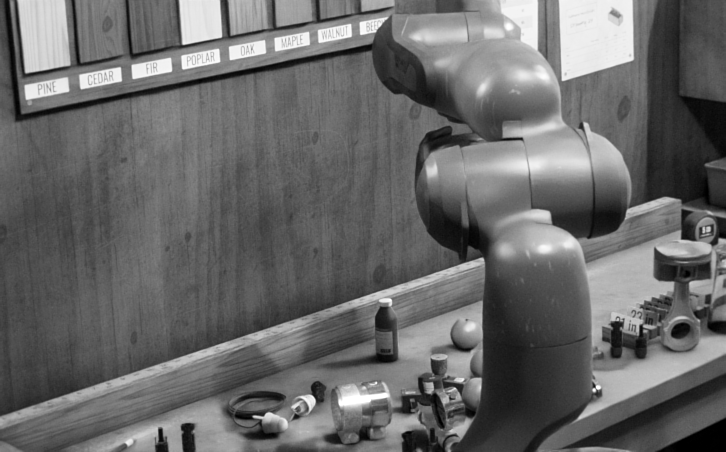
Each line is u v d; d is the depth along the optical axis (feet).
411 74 6.309
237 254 8.702
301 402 8.104
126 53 7.956
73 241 7.992
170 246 8.395
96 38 7.794
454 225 5.524
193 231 8.478
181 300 8.504
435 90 6.157
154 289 8.374
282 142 8.775
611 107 10.585
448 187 5.524
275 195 8.808
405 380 8.531
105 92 7.914
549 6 10.014
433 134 7.002
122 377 8.148
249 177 8.665
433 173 5.565
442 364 8.264
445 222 5.534
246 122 8.586
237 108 8.530
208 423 8.091
